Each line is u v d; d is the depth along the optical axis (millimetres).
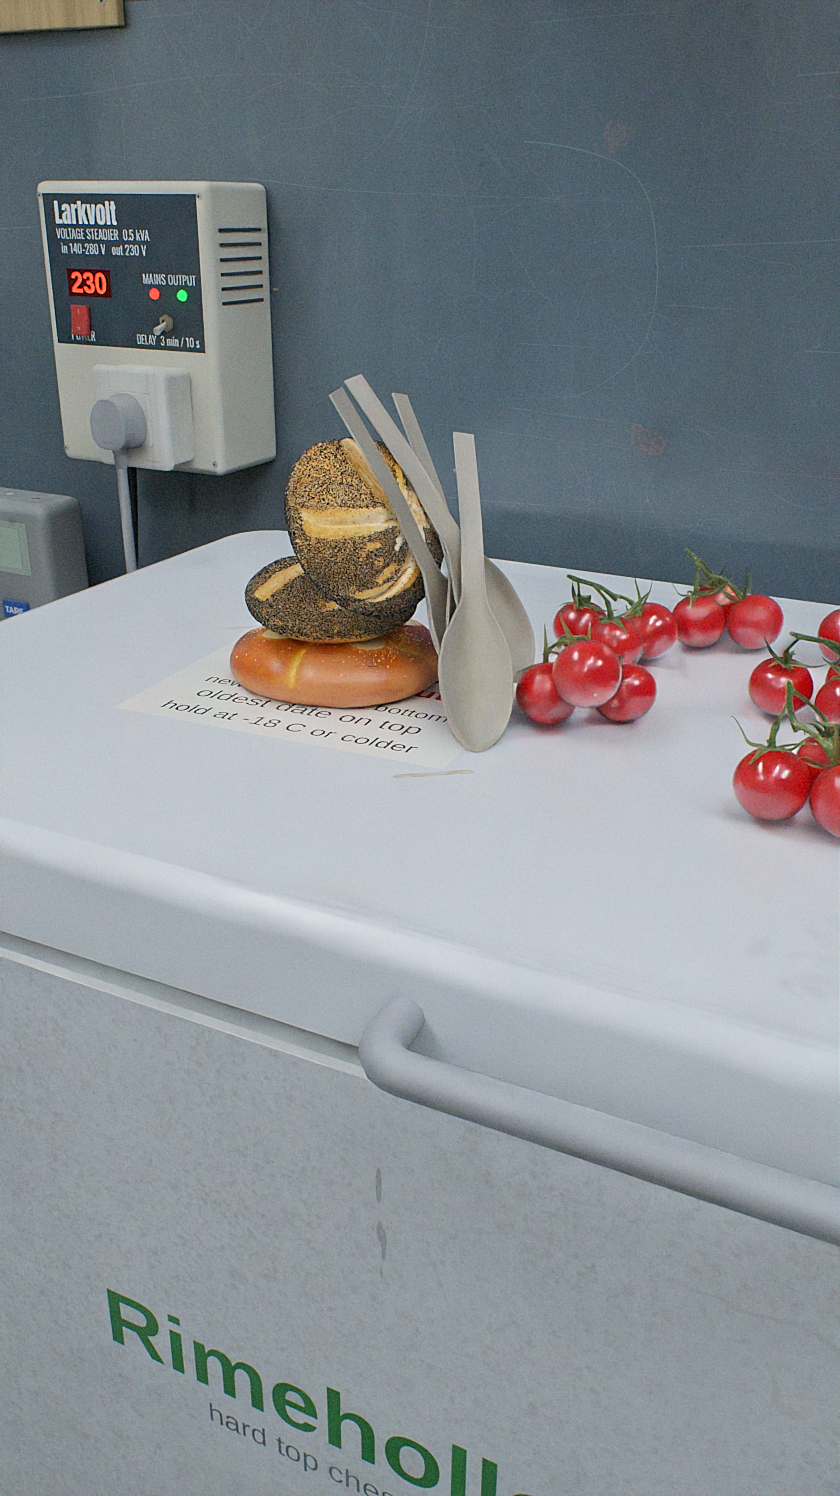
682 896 535
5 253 1283
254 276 1129
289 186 1117
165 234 1077
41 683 763
